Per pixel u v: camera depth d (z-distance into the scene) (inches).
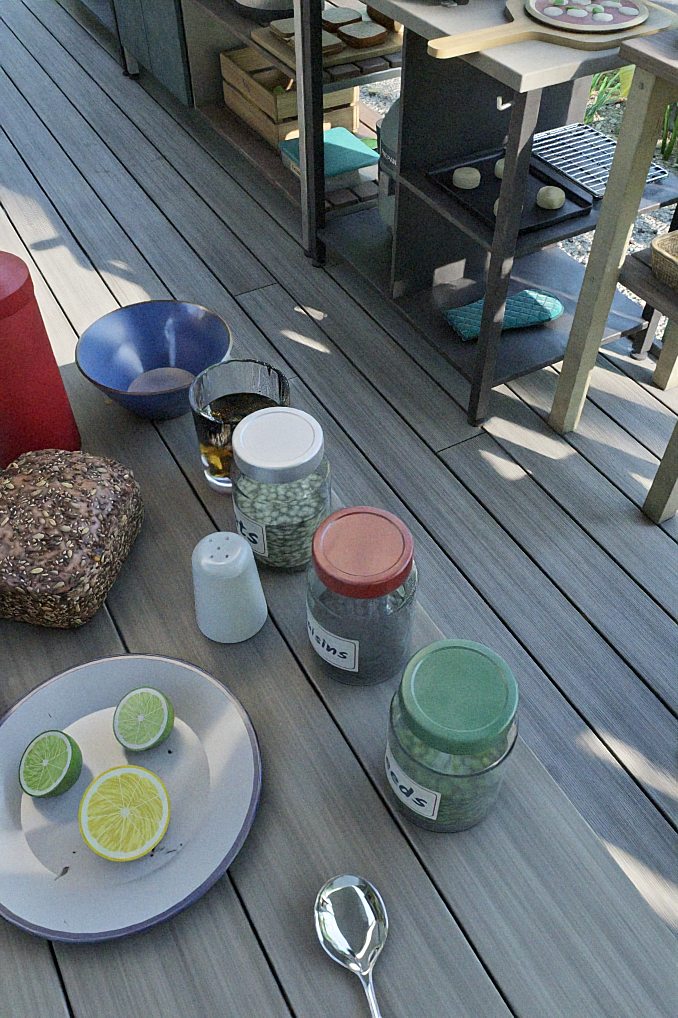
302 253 98.43
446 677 18.96
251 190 108.64
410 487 72.92
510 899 20.25
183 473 30.24
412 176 73.50
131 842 20.22
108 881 20.44
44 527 24.45
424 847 21.08
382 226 93.36
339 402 80.50
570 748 56.57
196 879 20.05
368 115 110.54
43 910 19.65
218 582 23.23
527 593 65.25
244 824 20.85
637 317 81.73
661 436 77.25
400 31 90.18
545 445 76.46
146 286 93.84
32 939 19.66
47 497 25.08
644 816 53.44
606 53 56.68
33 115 124.10
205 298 92.24
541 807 21.77
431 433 77.54
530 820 21.54
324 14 91.02
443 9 62.58
